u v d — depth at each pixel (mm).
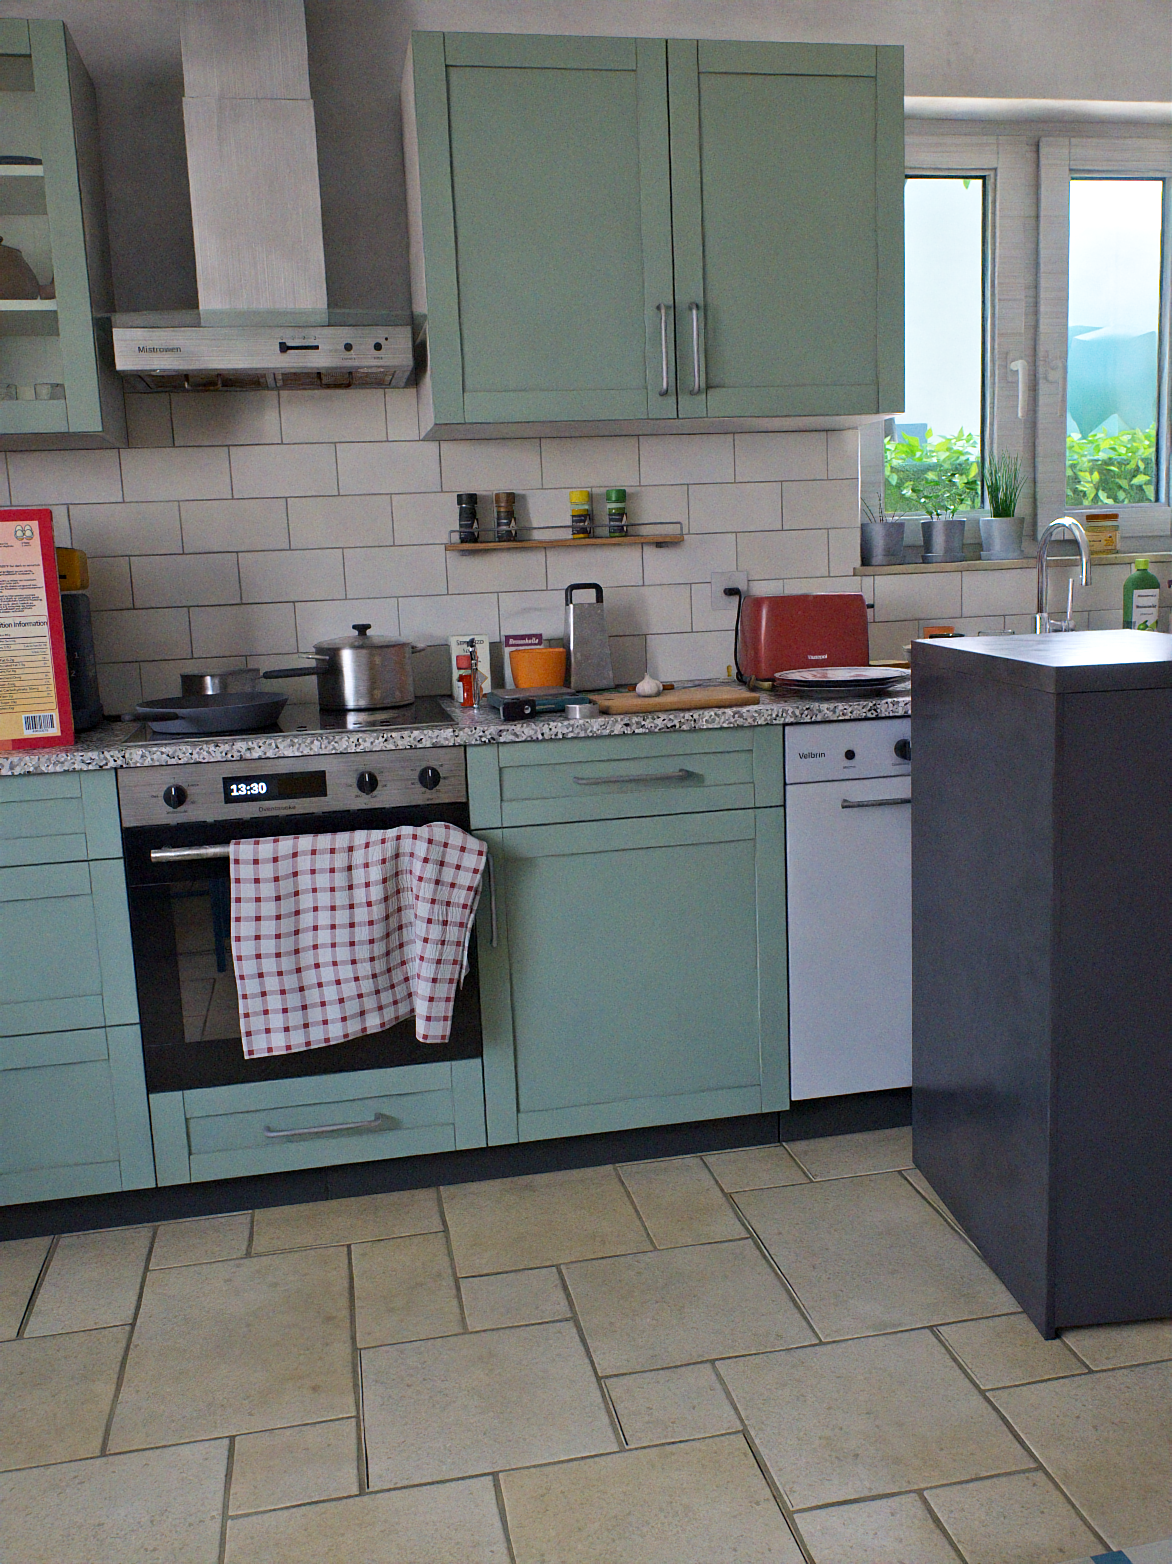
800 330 2729
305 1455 1873
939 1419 1894
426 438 2901
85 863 2366
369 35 2809
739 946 2635
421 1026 2415
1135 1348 2039
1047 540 3152
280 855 2358
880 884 2668
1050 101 3119
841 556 3169
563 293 2628
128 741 2402
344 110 2822
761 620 2916
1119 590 3319
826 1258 2332
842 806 2585
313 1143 2522
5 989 2379
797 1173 2651
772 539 3131
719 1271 2304
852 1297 2209
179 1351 2135
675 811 2561
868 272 2739
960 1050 2365
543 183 2590
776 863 2617
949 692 2321
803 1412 1921
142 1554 1697
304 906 2392
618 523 2999
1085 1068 2001
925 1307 2171
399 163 2858
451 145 2548
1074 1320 2065
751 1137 2772
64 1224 2525
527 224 2596
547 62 2552
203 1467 1857
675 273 2657
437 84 2520
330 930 2392
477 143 2556
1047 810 1949
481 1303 2236
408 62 2585
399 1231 2488
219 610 2916
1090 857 1950
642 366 2679
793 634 2918
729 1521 1713
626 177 2619
